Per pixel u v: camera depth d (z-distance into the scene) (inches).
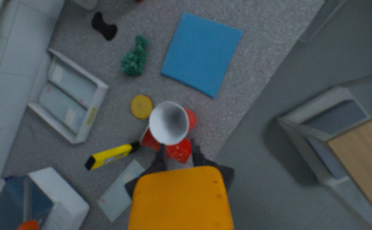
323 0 13.25
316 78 43.57
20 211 18.14
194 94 16.92
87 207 21.47
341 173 34.88
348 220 43.16
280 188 47.66
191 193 7.09
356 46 40.71
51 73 21.65
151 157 18.87
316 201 45.12
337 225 43.95
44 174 22.02
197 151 10.49
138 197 7.43
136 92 19.00
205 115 16.69
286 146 46.60
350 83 33.79
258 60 14.93
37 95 23.05
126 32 18.96
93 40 20.46
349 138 14.89
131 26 18.72
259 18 14.72
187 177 7.97
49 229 21.23
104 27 19.62
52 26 21.98
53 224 20.94
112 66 19.81
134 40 17.76
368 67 40.24
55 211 20.69
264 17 14.59
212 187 7.31
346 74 41.61
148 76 18.41
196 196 6.94
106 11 19.64
